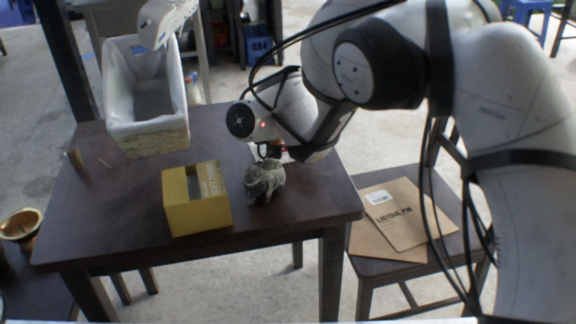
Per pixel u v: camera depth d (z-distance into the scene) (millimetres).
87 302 951
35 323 808
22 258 1223
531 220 386
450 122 2554
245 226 880
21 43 4046
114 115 831
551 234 376
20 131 2689
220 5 3163
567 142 371
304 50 628
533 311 368
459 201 1346
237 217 902
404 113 2657
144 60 949
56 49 1891
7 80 3351
